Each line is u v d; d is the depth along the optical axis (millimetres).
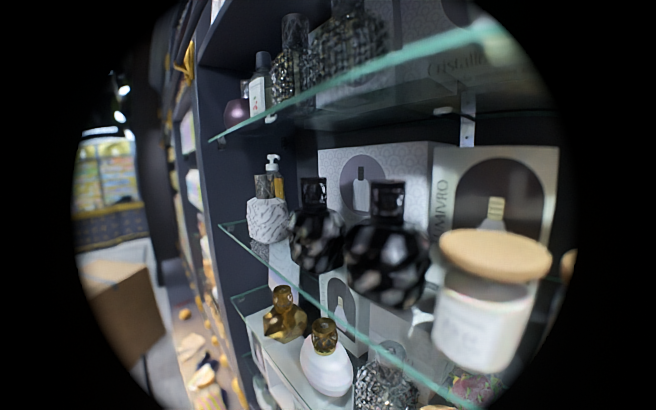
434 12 242
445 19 235
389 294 245
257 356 684
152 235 3341
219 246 664
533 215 203
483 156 233
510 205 219
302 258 344
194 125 630
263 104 380
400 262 229
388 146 337
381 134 499
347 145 586
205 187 616
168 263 2618
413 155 309
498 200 228
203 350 1307
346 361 372
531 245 158
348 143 582
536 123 277
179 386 1745
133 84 2824
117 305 1822
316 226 317
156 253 3409
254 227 477
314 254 324
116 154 6518
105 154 6286
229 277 697
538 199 197
